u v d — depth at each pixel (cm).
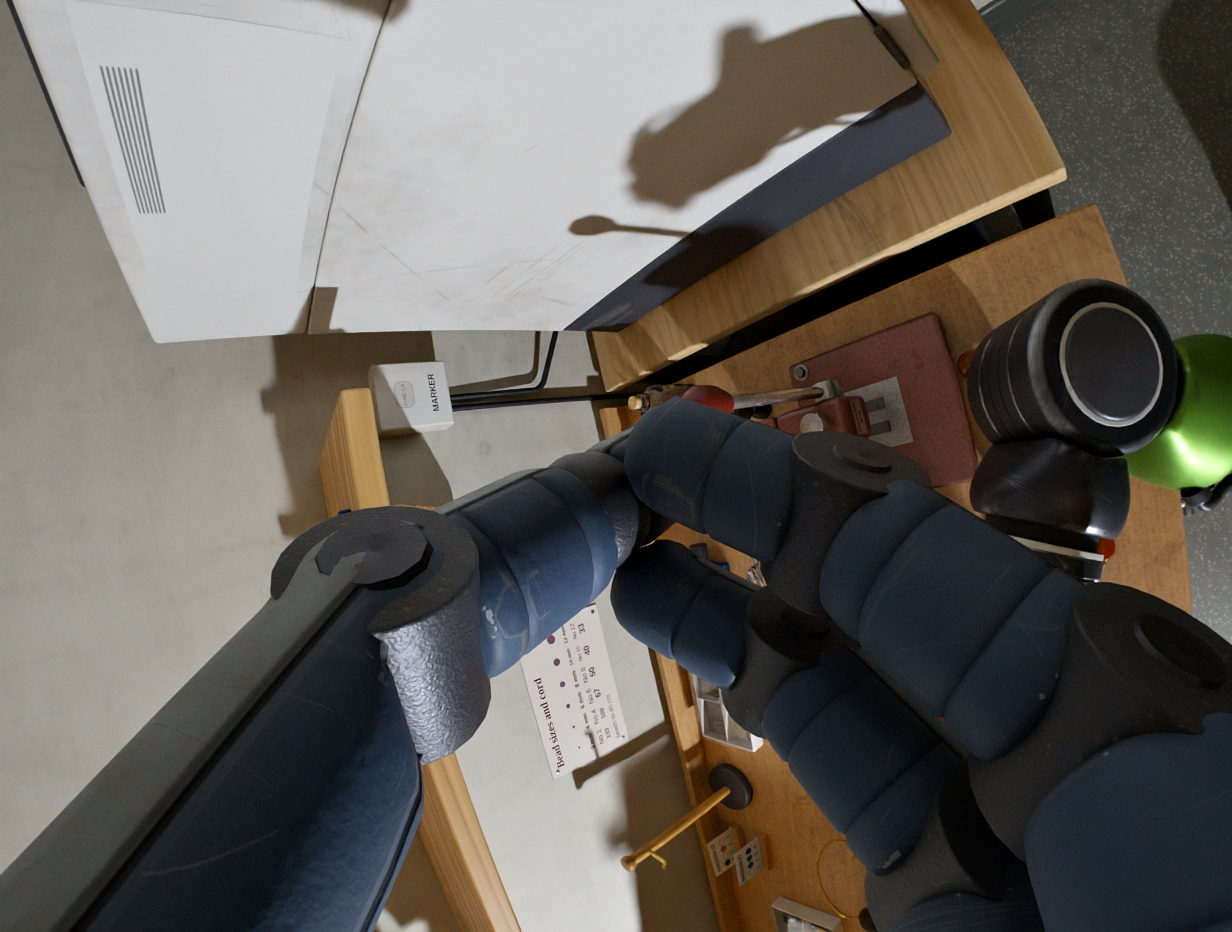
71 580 31.8
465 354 62.4
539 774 57.3
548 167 29.2
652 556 7.2
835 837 52.1
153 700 34.4
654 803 66.6
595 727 63.4
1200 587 62.7
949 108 30.9
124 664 33.5
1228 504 58.2
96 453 34.9
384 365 52.4
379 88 19.1
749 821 63.8
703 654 6.3
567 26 18.4
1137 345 13.2
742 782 62.4
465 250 36.7
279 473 46.4
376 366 51.8
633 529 6.7
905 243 37.2
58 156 33.1
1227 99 45.8
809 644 5.6
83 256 35.1
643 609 6.8
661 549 7.3
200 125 16.7
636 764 66.2
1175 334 62.3
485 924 29.6
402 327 47.2
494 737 55.1
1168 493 25.2
